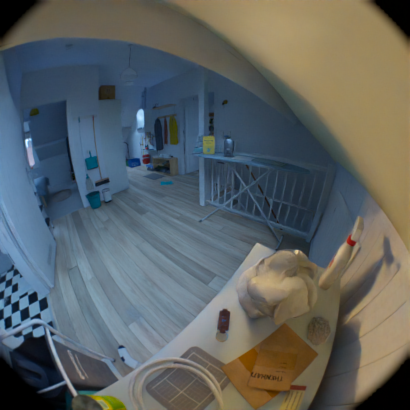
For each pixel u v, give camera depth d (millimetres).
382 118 63
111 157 2719
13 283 599
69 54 956
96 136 2218
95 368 278
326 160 1900
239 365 201
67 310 707
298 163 1410
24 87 770
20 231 623
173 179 3762
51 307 655
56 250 1299
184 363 211
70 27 73
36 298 643
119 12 106
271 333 272
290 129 2113
